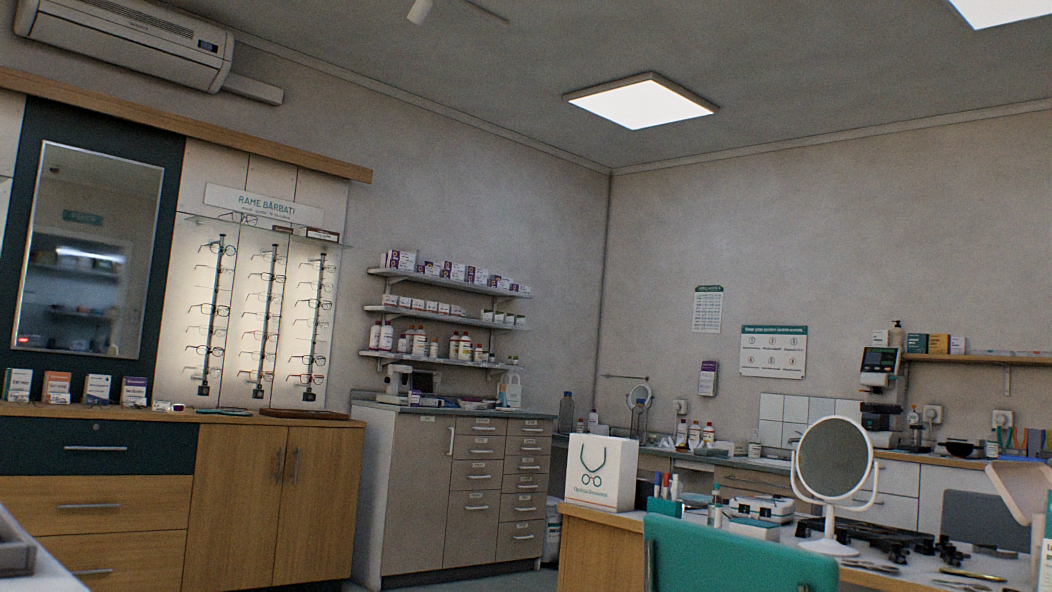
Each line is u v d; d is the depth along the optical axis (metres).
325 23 3.643
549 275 5.279
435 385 4.557
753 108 4.245
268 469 3.458
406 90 4.444
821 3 3.053
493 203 4.949
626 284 5.489
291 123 4.017
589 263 5.554
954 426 3.862
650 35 3.480
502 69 4.020
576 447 2.333
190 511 3.219
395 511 3.887
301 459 3.567
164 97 3.582
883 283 4.214
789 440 4.186
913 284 4.099
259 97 3.838
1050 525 1.518
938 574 1.700
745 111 4.301
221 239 3.604
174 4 3.558
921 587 1.584
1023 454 3.613
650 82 3.930
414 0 3.342
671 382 5.110
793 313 4.566
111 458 3.015
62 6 3.102
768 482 3.966
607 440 2.261
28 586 0.697
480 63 3.967
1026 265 3.726
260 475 3.432
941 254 4.017
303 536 3.566
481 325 4.737
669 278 5.233
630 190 5.577
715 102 4.210
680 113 4.330
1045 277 3.660
